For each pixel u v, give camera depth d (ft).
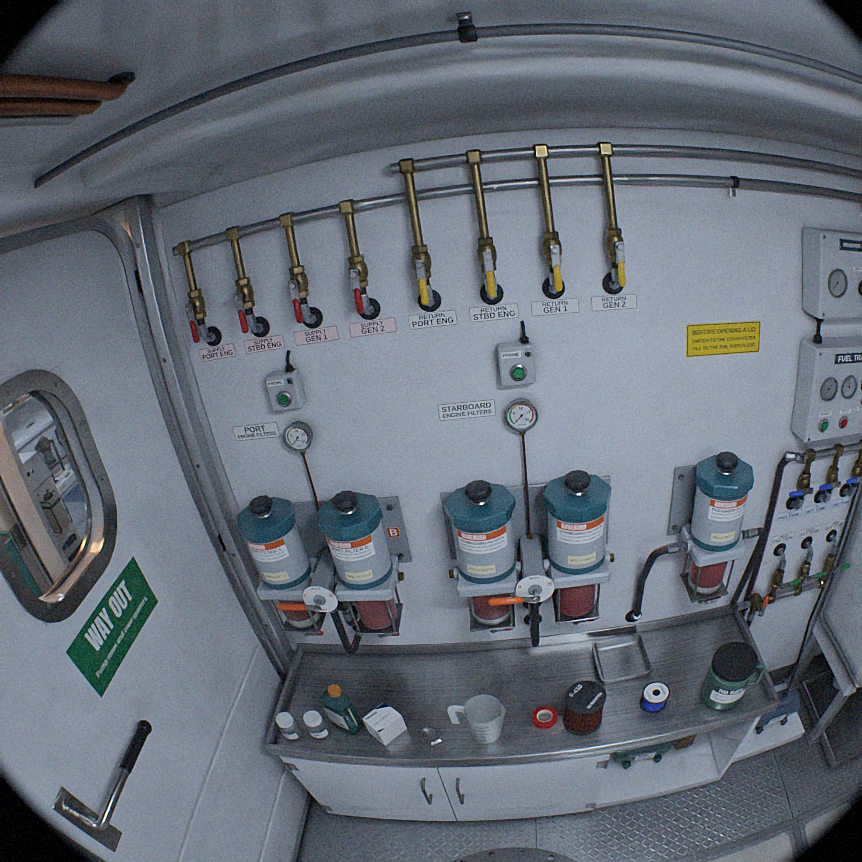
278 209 3.183
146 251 3.215
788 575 4.241
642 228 3.082
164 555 3.395
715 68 1.367
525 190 3.051
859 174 2.496
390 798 4.096
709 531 3.443
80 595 2.374
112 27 0.614
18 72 0.557
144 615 2.988
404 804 4.151
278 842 3.719
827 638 4.140
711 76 1.398
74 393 2.608
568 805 4.060
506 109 2.795
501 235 3.188
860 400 3.131
